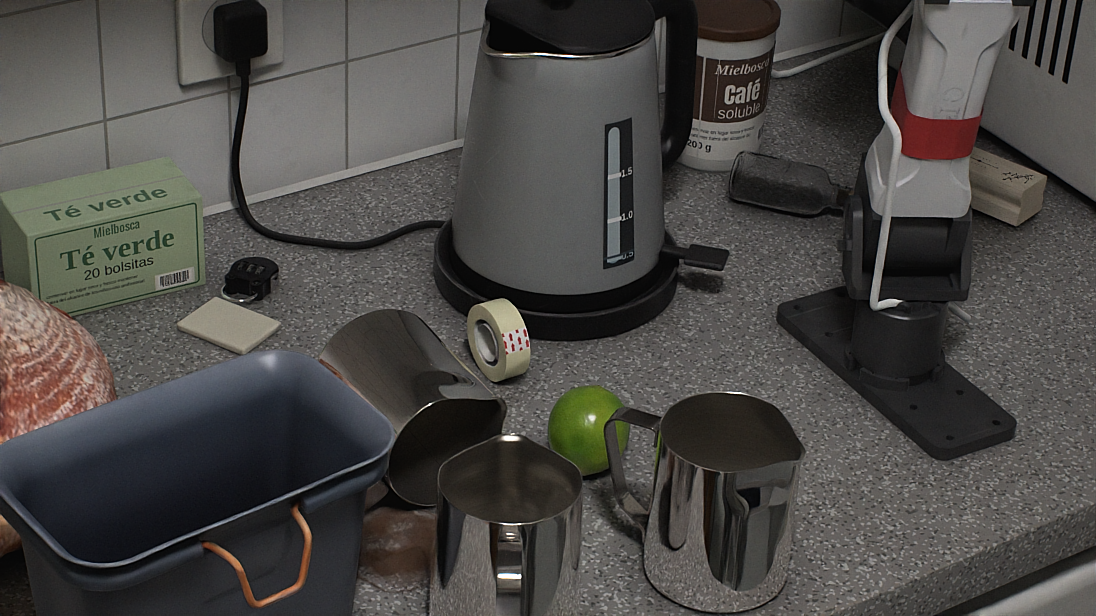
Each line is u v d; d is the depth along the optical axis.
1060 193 1.898
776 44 2.067
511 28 1.633
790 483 1.404
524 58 1.595
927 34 1.454
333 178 1.859
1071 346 1.709
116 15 1.679
